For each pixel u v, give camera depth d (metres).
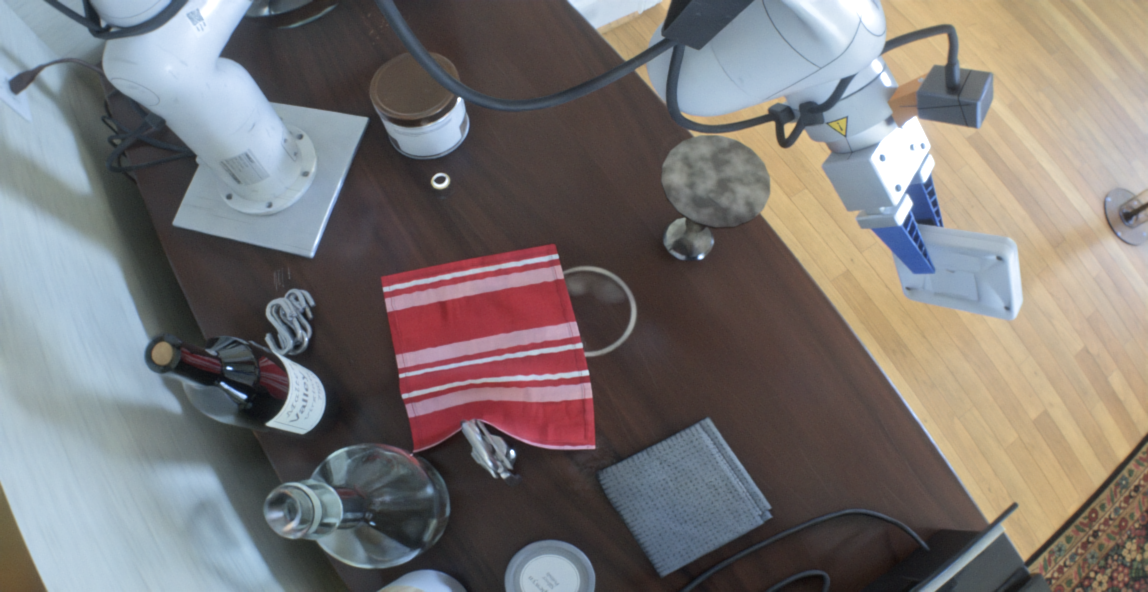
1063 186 1.655
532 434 0.697
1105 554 1.350
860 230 1.609
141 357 0.701
